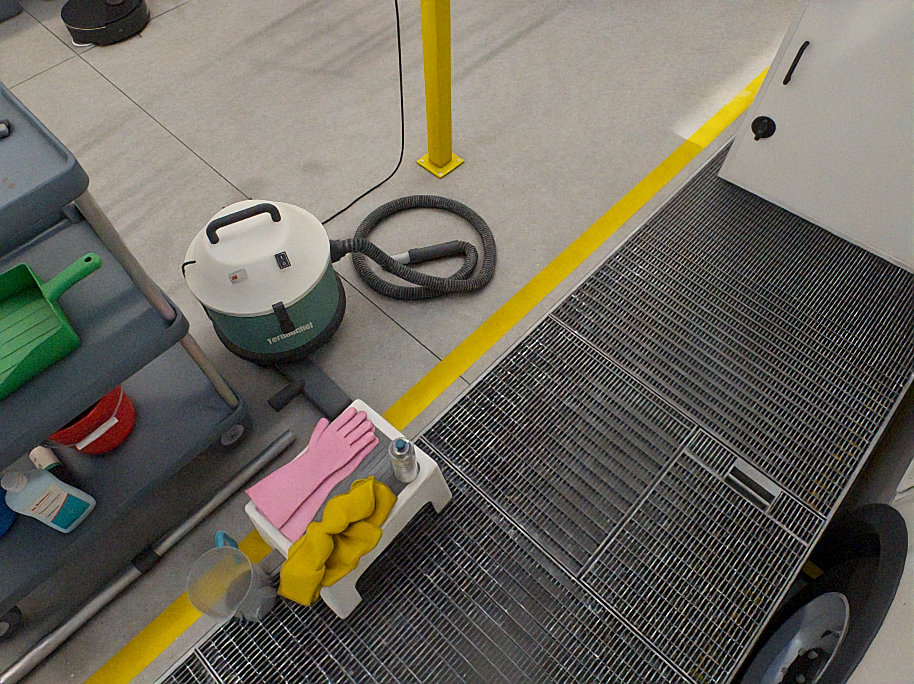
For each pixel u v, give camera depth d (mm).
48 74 2348
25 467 1311
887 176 1660
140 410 1386
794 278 1845
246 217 1335
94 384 988
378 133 2147
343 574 1125
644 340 1714
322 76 2325
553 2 2612
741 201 1978
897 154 1602
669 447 1544
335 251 1542
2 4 2512
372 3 2604
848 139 1661
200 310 1741
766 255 1856
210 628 1297
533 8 2585
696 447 1526
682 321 1747
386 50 2416
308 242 1416
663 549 1391
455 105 2231
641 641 1290
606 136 2143
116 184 2015
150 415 1379
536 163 2067
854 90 1564
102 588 1303
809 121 1698
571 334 1708
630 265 1854
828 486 1468
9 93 825
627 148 2110
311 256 1414
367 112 2209
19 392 1009
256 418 1562
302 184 2012
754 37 2485
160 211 1948
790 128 1749
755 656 1674
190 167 2057
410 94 2265
